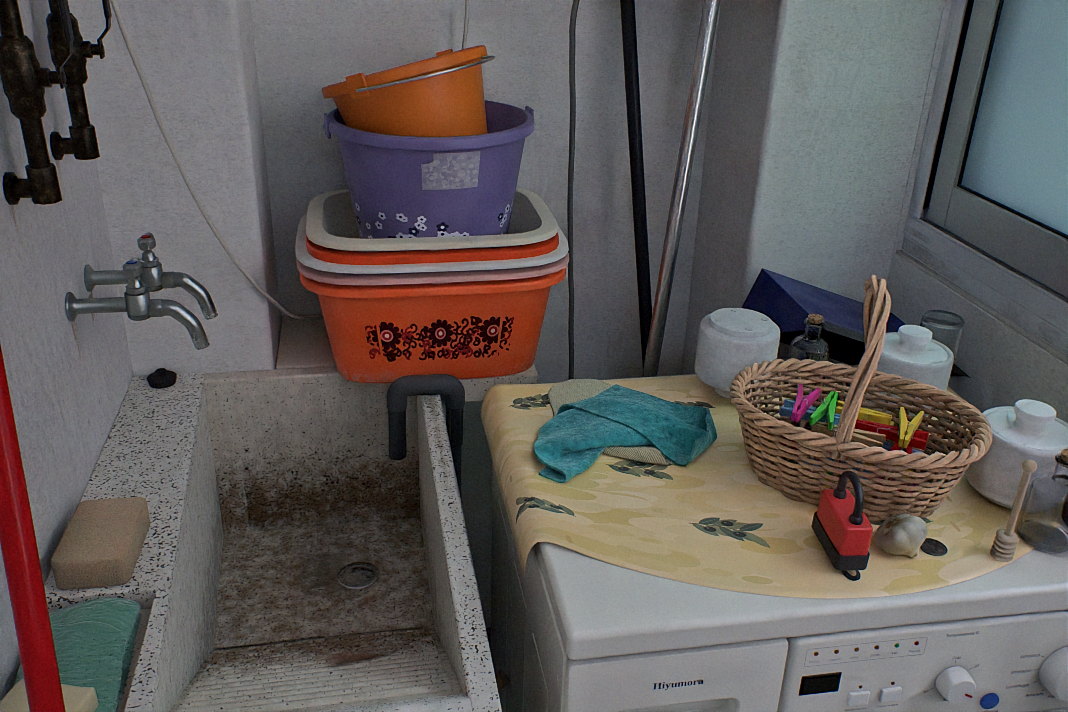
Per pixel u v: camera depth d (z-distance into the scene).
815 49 1.343
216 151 1.290
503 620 1.254
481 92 1.336
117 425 1.271
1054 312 1.180
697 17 1.524
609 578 0.906
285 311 1.438
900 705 0.950
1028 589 0.914
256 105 1.398
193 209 1.317
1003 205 1.285
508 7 1.466
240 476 1.467
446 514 1.108
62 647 0.903
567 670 0.858
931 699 0.954
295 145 1.496
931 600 0.896
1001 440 1.000
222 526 1.498
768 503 1.024
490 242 1.302
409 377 1.351
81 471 1.130
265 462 1.465
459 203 1.292
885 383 1.092
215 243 1.342
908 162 1.442
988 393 1.294
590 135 1.574
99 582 0.979
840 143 1.409
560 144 1.571
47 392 1.026
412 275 1.298
